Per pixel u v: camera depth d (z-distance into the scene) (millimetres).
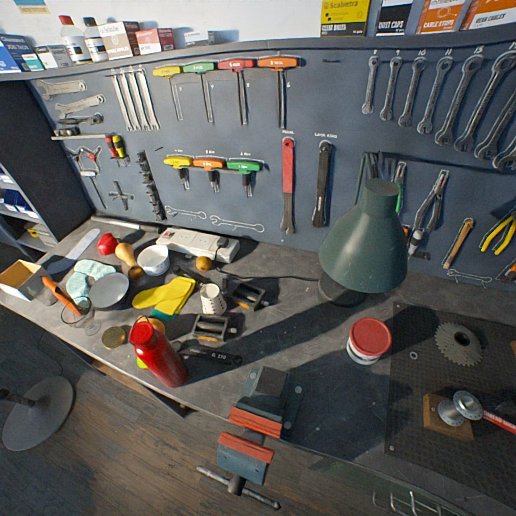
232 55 566
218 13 523
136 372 639
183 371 597
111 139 858
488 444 462
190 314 771
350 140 615
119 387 1393
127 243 953
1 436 1218
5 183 920
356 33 415
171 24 569
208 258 872
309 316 740
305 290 809
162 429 1223
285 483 1027
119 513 980
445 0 356
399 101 512
